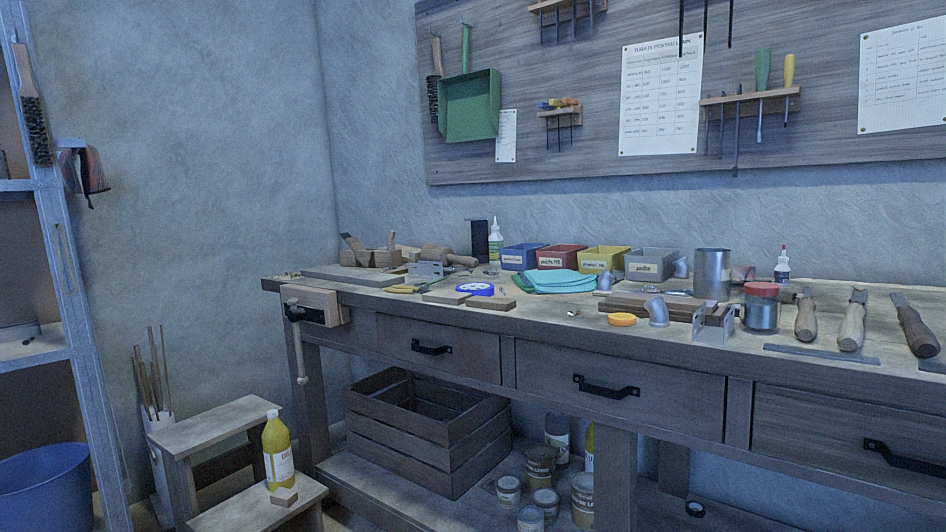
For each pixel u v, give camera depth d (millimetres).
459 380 1168
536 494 1361
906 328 730
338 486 1604
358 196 2153
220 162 1916
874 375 635
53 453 1557
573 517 1327
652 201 1368
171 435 1454
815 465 731
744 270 1194
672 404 851
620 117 1351
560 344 974
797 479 1266
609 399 926
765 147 1154
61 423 1636
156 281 1808
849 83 1040
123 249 1729
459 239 1834
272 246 2090
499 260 1596
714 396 805
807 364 679
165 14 1743
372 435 1627
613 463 980
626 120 1342
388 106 1940
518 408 1803
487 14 1554
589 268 1322
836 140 1070
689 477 1428
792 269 1190
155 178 1773
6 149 1478
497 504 1425
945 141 966
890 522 1158
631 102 1326
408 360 1268
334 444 1810
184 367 1903
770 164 1154
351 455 1729
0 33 1157
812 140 1096
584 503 1286
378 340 1332
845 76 1042
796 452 744
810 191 1140
